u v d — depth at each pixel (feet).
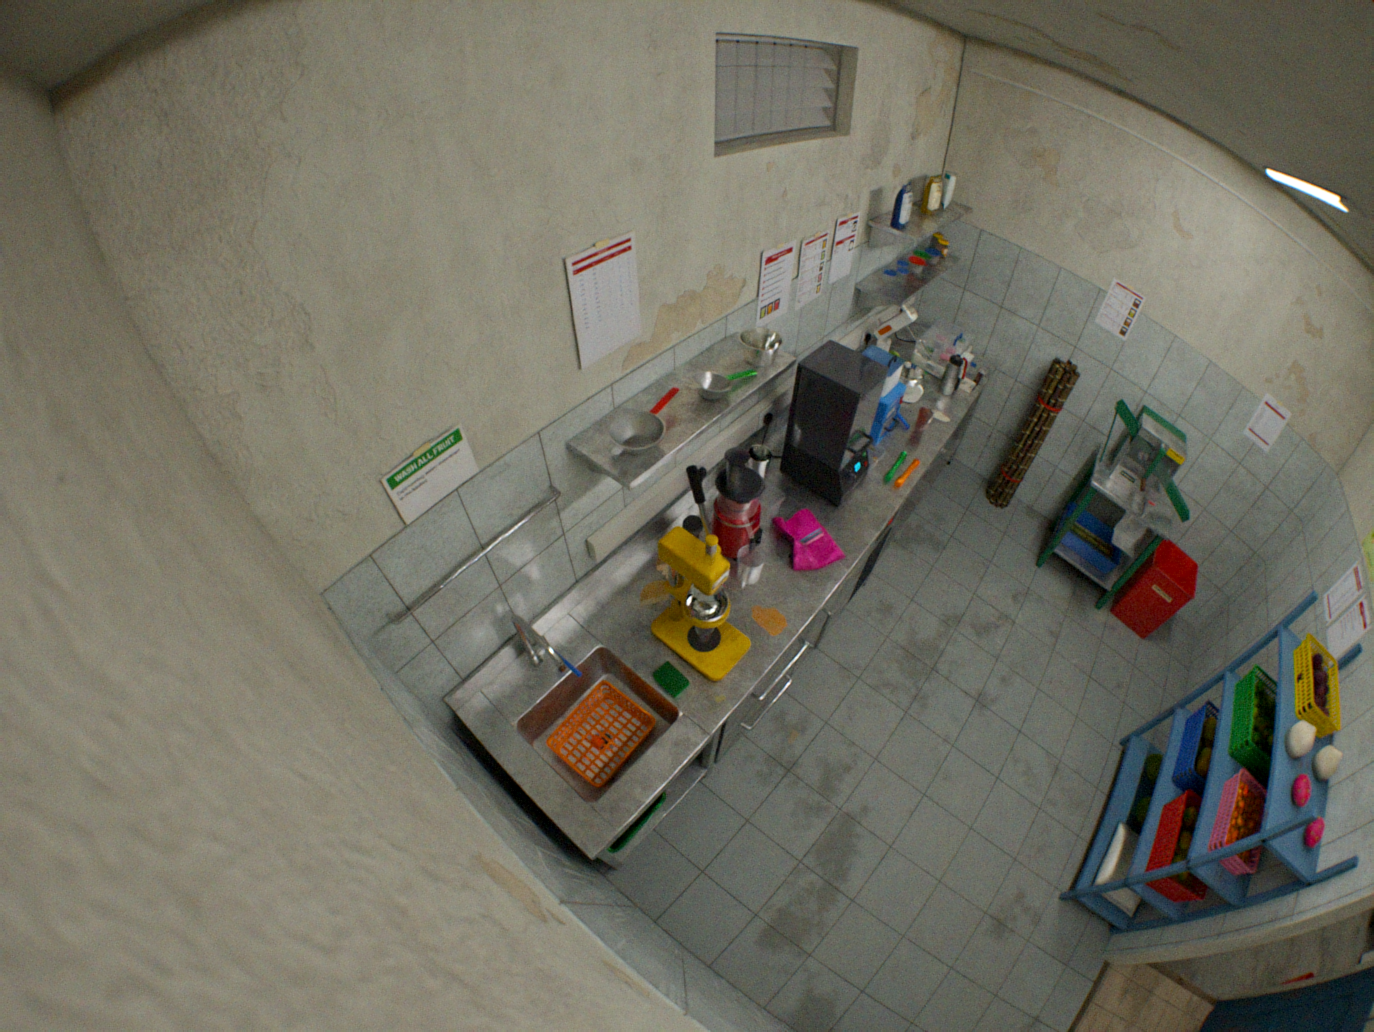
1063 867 6.155
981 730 7.757
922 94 5.640
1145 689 7.814
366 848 0.913
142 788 0.372
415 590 4.121
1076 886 5.619
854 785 7.401
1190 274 5.334
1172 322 6.090
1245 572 6.880
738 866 6.767
